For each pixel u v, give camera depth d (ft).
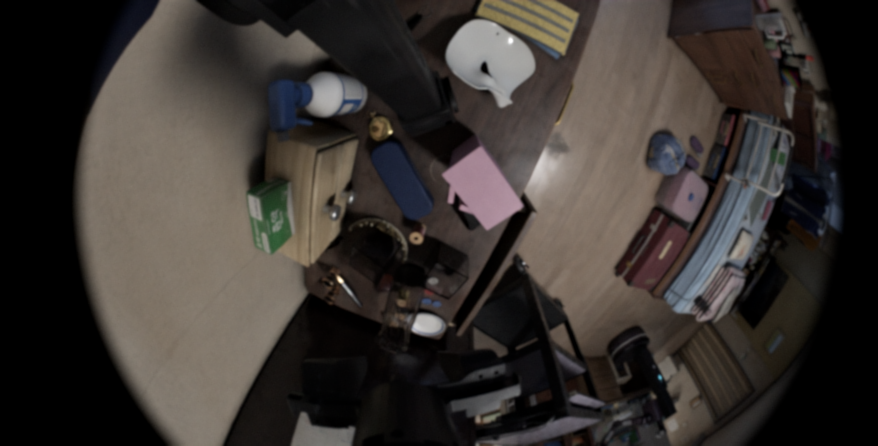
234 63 0.543
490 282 1.872
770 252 3.794
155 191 0.311
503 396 0.388
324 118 1.341
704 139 3.713
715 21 1.527
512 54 1.179
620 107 3.682
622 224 4.618
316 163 0.967
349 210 1.582
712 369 4.914
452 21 1.126
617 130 3.854
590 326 6.045
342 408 0.304
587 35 1.108
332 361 0.395
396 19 0.403
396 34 0.415
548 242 4.789
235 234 0.860
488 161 0.905
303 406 0.278
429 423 0.232
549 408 2.070
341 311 2.104
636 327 6.145
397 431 0.199
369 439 0.181
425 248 1.679
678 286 3.988
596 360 6.649
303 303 1.996
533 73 1.228
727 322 5.611
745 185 2.392
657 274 4.296
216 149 0.617
